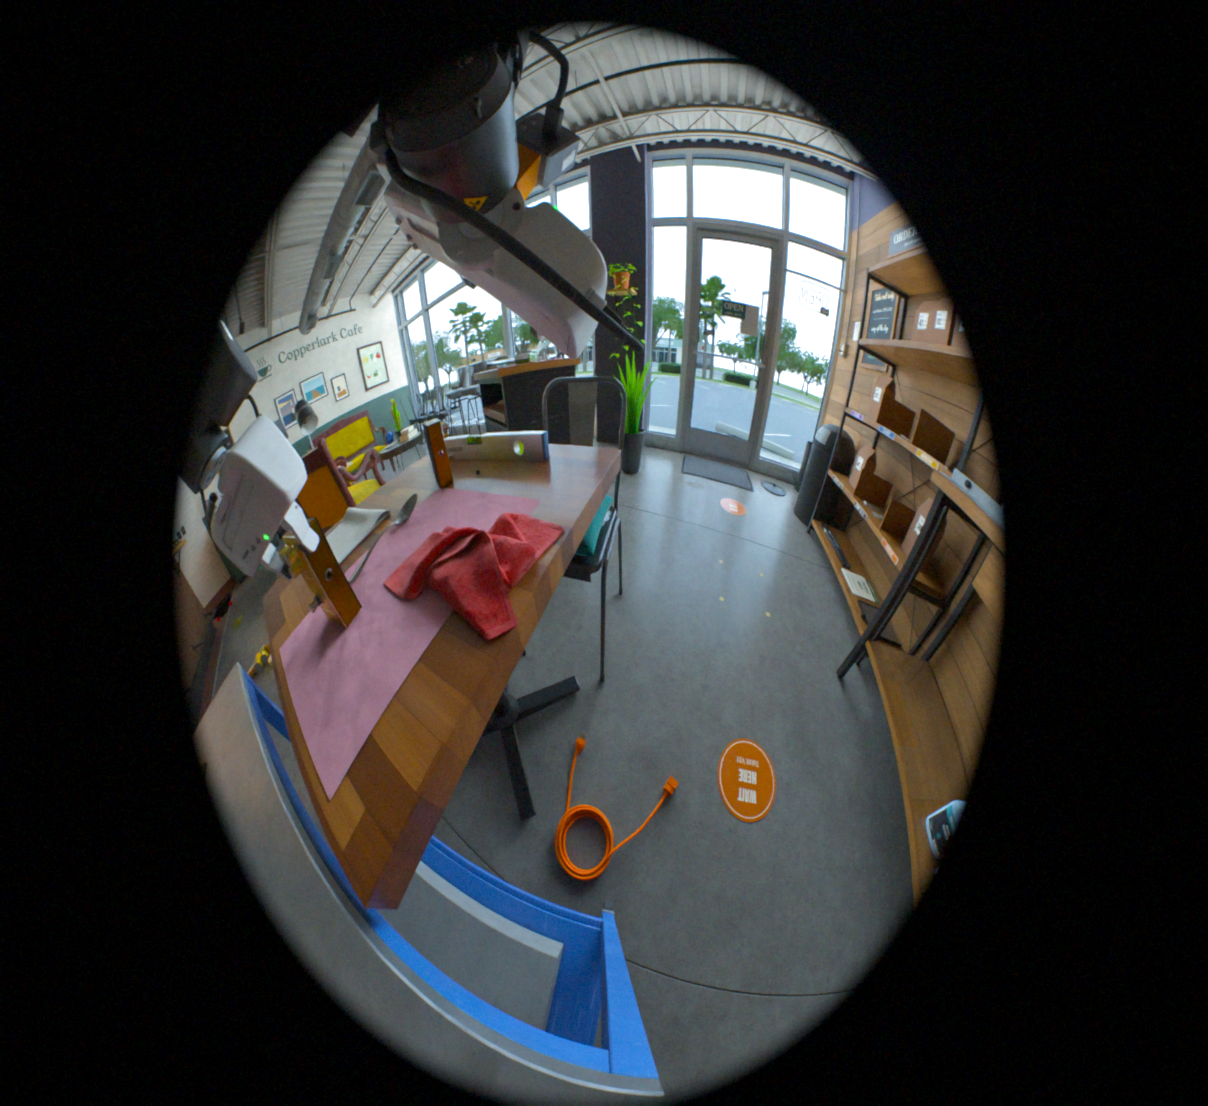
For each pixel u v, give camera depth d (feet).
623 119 3.020
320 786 0.363
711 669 3.264
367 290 8.675
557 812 2.230
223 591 4.533
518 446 1.849
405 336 12.190
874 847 1.131
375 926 0.251
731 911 1.379
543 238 0.330
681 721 2.826
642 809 2.209
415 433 8.825
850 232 2.590
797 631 3.483
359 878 0.263
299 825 0.302
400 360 13.156
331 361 8.620
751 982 0.862
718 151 3.328
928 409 1.682
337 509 4.715
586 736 2.798
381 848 0.324
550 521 1.187
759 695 2.885
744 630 3.648
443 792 0.502
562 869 1.848
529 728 2.872
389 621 0.782
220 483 0.205
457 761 0.556
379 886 0.276
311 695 0.532
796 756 2.230
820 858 1.387
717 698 2.963
